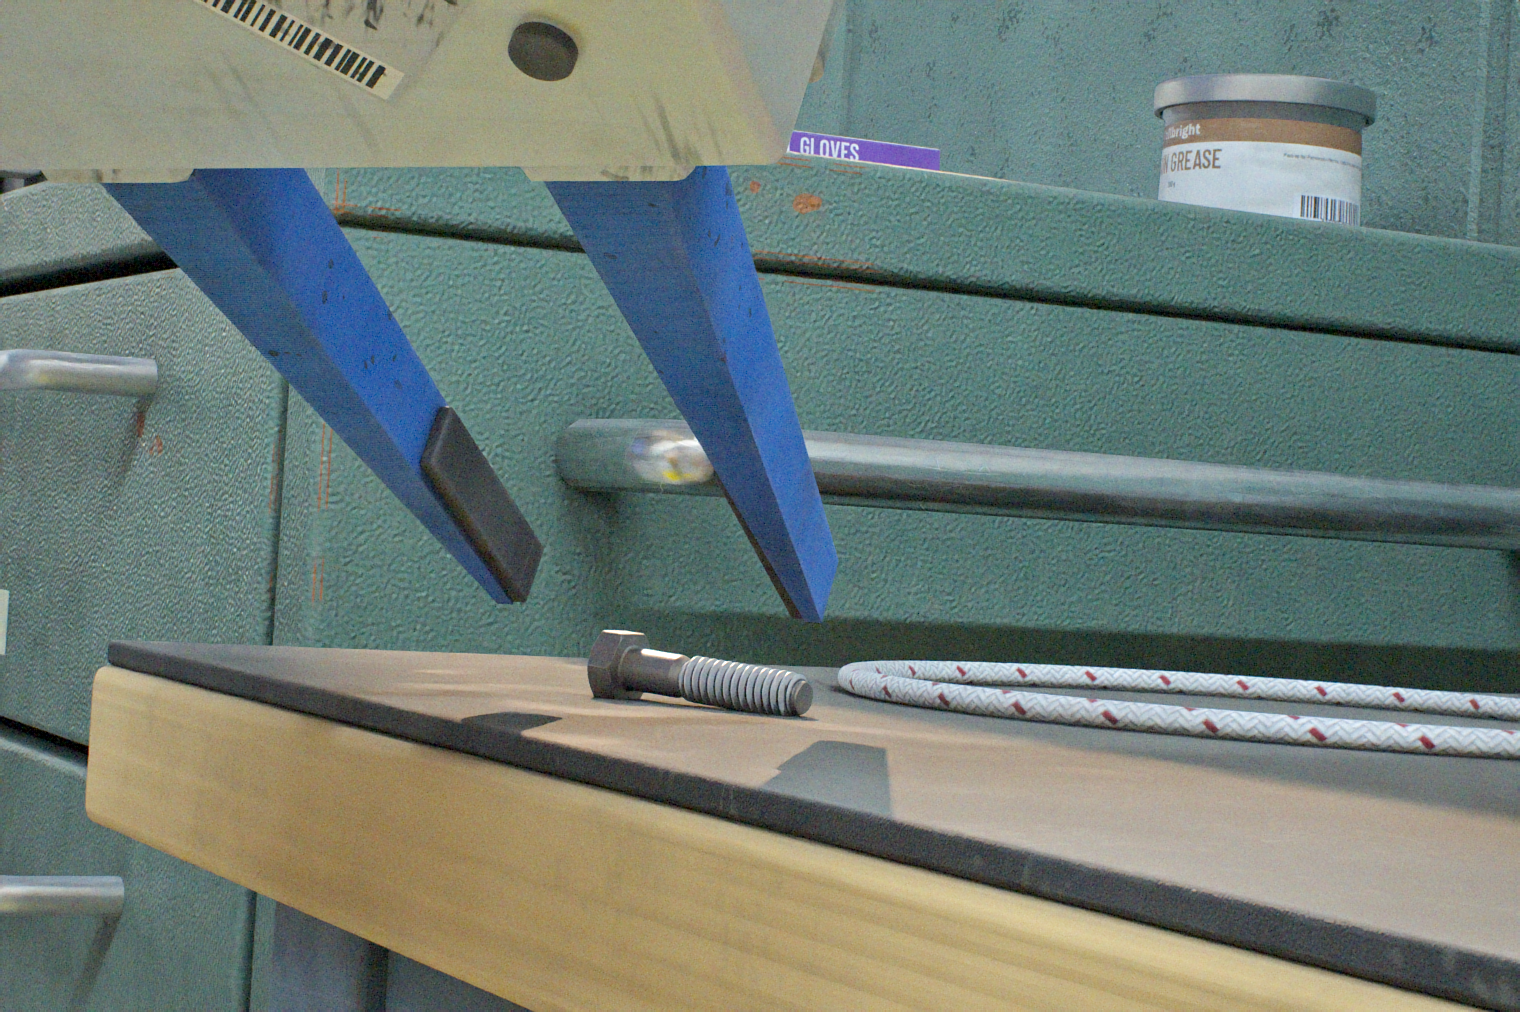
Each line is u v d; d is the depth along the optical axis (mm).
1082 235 786
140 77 275
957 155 1325
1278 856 245
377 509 698
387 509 699
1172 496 739
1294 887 222
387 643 699
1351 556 834
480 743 343
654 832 297
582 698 403
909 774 307
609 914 305
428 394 362
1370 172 1071
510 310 713
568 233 716
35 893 787
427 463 360
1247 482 751
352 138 275
